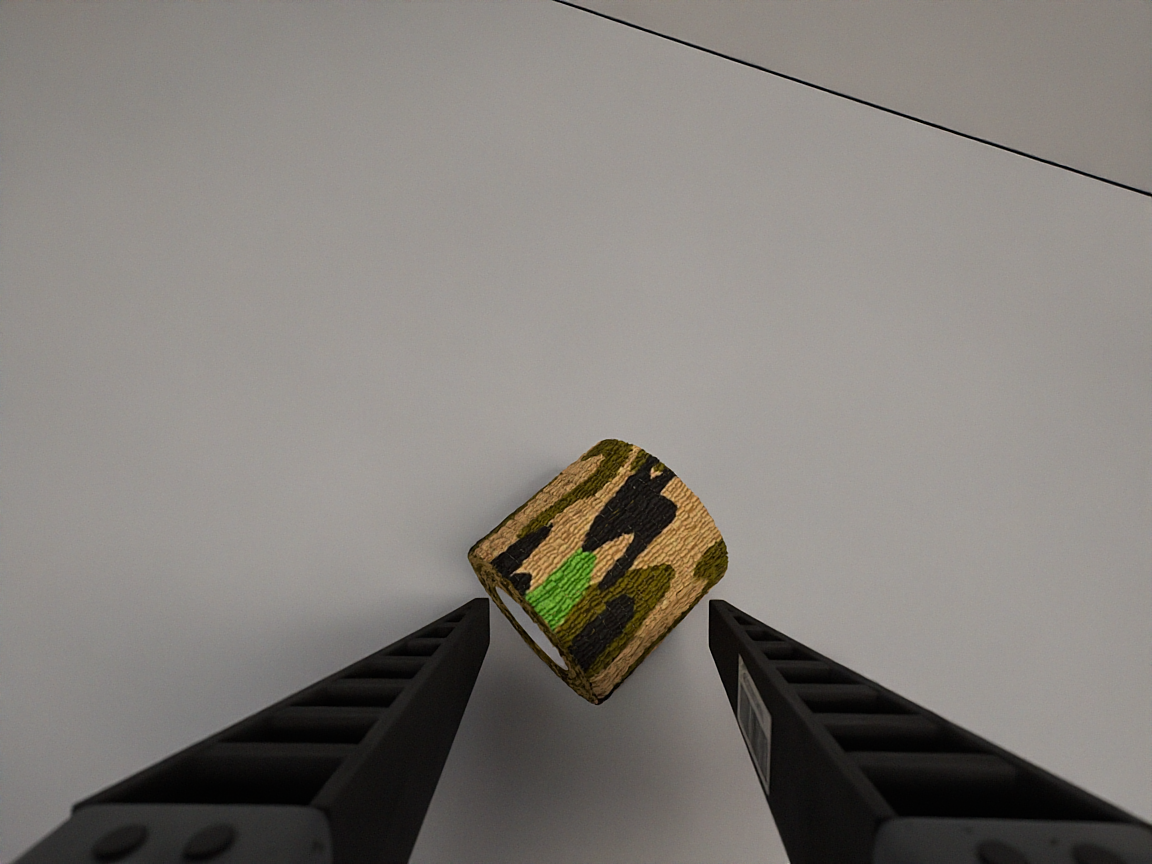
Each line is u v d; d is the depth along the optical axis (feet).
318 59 1.040
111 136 0.912
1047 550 0.675
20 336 0.730
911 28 0.966
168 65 1.005
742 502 0.681
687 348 0.784
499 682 0.574
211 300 0.774
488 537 0.504
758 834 0.527
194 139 0.921
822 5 0.995
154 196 0.857
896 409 0.756
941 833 0.207
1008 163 1.015
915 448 0.730
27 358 0.716
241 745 0.269
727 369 0.771
